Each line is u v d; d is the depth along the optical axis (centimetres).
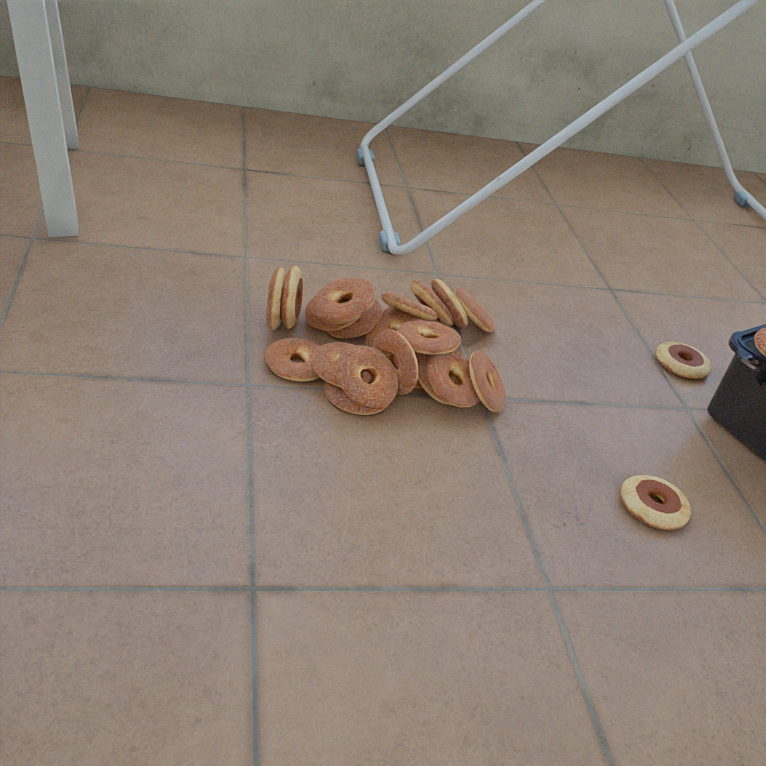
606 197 165.2
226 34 158.2
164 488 83.9
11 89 153.1
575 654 77.3
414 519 87.0
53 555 75.2
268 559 79.3
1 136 137.7
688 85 177.8
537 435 101.8
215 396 96.4
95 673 67.1
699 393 115.8
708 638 81.7
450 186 155.4
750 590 87.9
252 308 111.9
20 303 103.4
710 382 118.6
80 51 156.6
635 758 70.1
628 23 167.5
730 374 106.0
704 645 80.9
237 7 155.4
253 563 78.6
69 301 105.6
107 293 108.4
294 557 80.1
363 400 96.0
